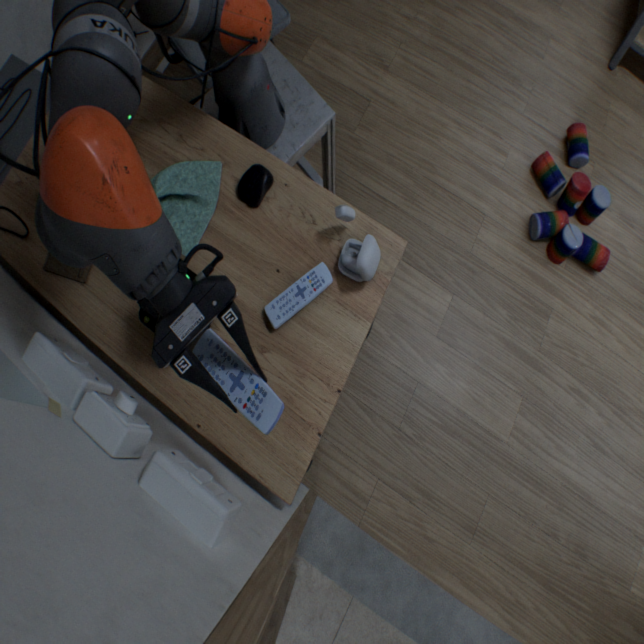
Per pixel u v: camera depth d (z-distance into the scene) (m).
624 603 1.483
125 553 0.341
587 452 1.631
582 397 1.684
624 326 1.752
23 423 0.405
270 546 0.649
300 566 1.556
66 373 0.564
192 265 1.031
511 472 1.622
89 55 0.493
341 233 1.045
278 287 1.014
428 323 1.770
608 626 1.466
